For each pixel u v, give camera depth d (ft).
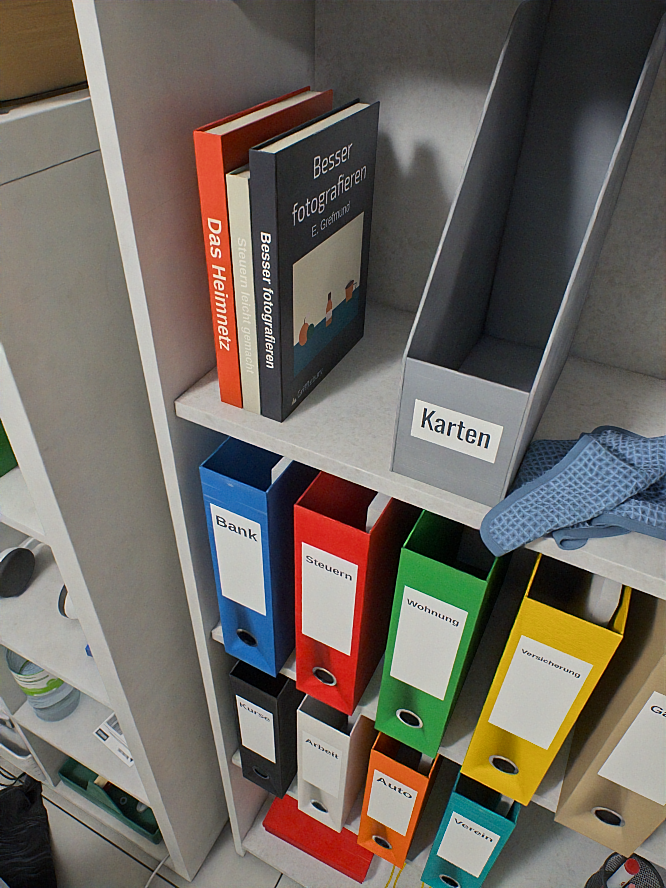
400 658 2.089
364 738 2.977
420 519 1.861
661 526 1.536
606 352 2.166
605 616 1.746
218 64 1.663
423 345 1.613
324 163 1.617
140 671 2.789
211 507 2.098
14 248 1.558
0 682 3.832
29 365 1.713
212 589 2.643
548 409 1.981
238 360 1.826
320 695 2.504
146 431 2.273
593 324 2.132
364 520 2.655
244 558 2.183
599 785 1.980
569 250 1.990
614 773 1.908
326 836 4.222
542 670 1.791
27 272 1.614
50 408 1.830
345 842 4.199
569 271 2.027
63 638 3.172
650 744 1.757
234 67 1.723
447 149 2.029
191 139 1.662
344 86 2.066
